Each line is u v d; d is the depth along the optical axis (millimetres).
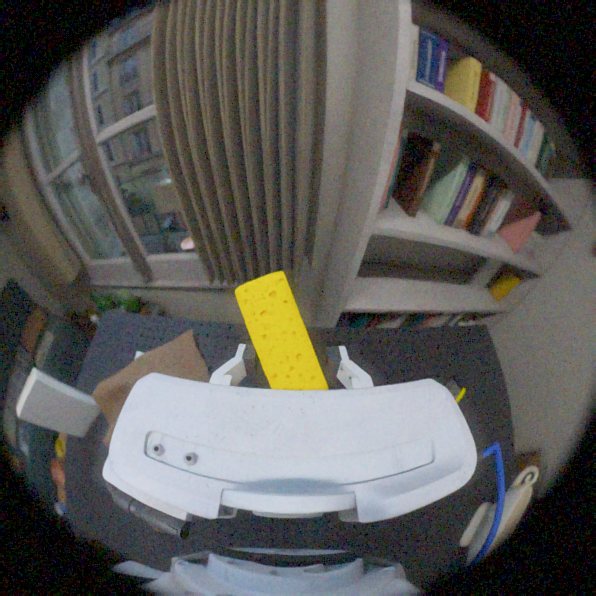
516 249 353
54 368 621
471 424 259
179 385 94
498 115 114
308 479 57
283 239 474
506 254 343
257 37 111
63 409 166
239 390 97
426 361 377
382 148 220
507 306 561
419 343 408
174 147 284
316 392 97
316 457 66
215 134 264
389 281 630
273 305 132
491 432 226
